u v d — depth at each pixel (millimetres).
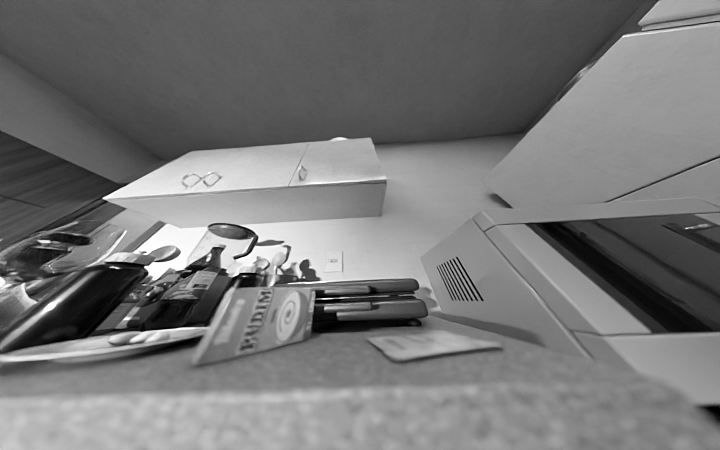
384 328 211
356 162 684
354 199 669
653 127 360
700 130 312
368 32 924
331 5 834
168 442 64
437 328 196
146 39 914
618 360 123
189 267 319
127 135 1415
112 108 1221
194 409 70
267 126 1392
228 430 65
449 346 116
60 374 104
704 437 57
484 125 1463
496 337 145
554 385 69
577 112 478
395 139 1556
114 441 65
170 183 654
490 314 248
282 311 160
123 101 1182
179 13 838
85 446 64
